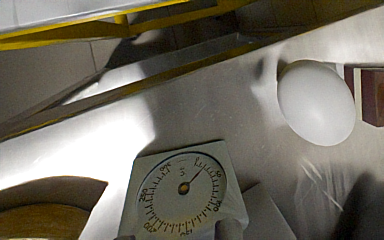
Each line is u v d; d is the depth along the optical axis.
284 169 0.201
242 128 0.192
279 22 0.652
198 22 0.966
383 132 0.254
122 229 0.113
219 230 0.102
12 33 0.138
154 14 0.901
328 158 0.221
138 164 0.151
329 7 0.442
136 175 0.143
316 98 0.159
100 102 0.159
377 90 0.206
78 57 0.782
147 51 0.870
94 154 0.150
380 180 0.242
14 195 0.132
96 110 0.154
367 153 0.241
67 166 0.143
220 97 0.188
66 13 0.126
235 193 0.137
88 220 0.143
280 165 0.200
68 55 0.772
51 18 0.123
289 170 0.203
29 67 0.727
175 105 0.174
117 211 0.150
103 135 0.153
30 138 0.139
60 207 0.135
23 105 0.707
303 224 0.200
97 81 0.623
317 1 0.472
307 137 0.166
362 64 0.258
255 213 0.160
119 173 0.153
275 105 0.207
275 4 0.651
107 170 0.151
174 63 0.721
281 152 0.202
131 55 0.847
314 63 0.181
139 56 0.857
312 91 0.161
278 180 0.197
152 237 0.111
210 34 0.979
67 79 0.760
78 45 0.787
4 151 0.133
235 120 0.190
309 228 0.201
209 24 0.984
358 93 0.223
